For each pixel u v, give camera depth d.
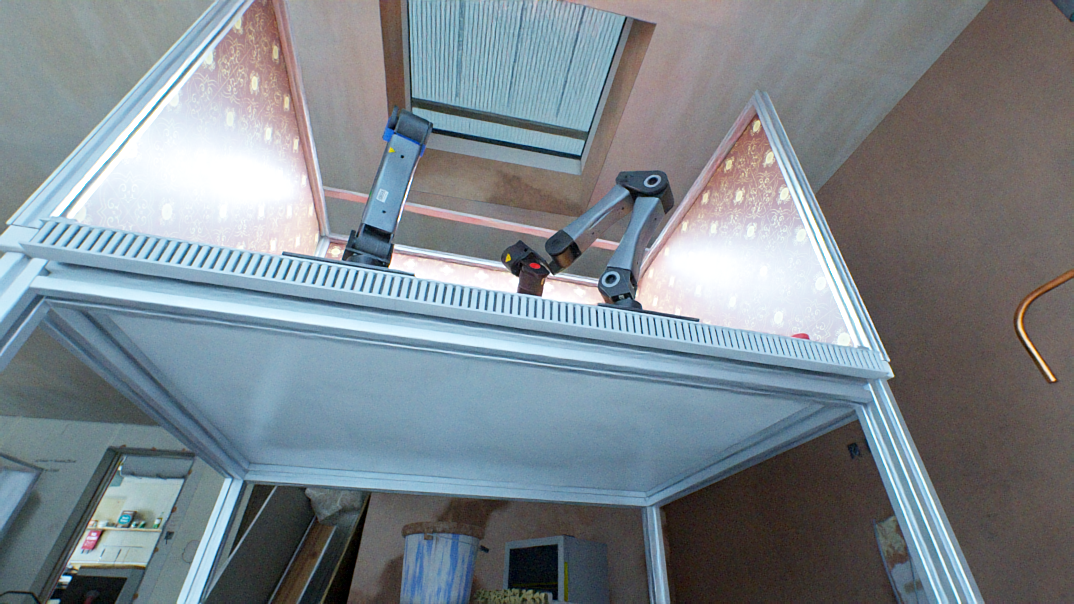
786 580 2.417
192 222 1.002
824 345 0.828
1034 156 1.561
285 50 1.301
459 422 1.091
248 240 1.278
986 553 1.550
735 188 1.497
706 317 1.547
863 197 2.244
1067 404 1.393
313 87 2.081
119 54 1.966
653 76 2.028
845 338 0.995
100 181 0.697
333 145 2.335
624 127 2.237
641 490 1.634
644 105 2.142
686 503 3.519
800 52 1.938
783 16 1.824
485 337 0.703
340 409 1.030
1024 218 1.566
